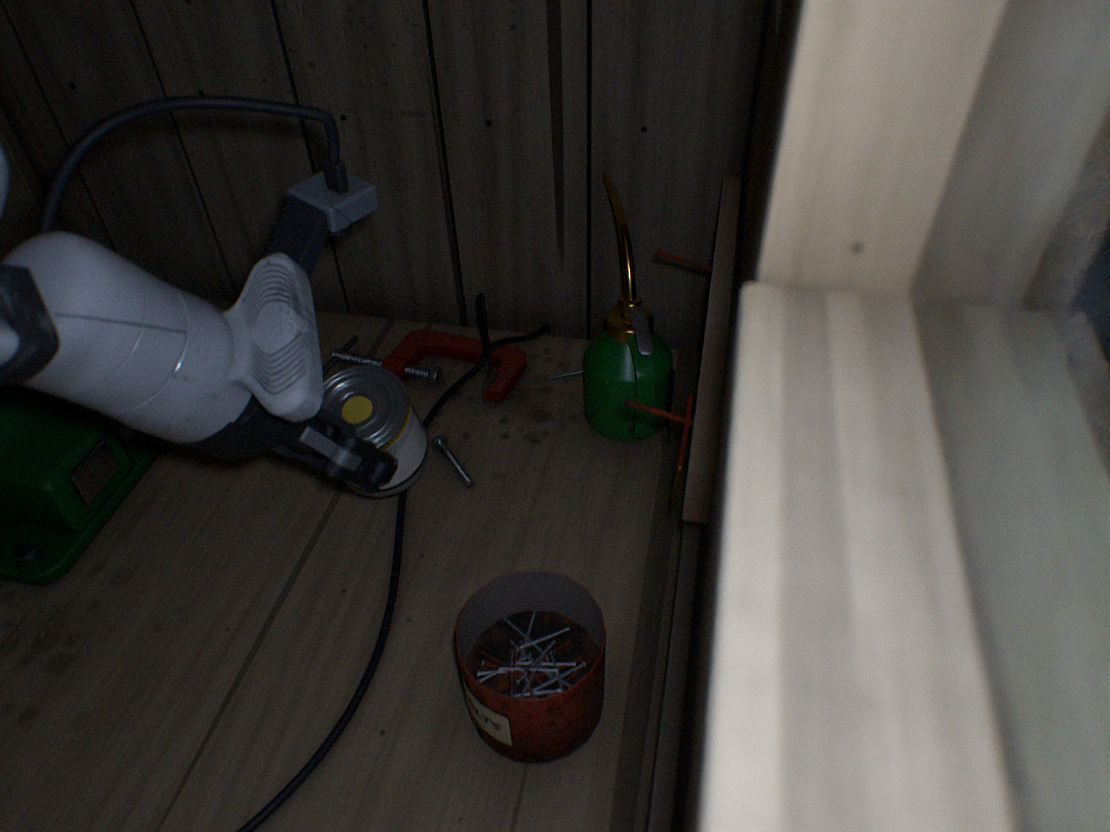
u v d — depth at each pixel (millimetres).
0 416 644
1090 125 187
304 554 647
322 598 616
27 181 857
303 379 398
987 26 178
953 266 218
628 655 573
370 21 684
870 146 201
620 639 583
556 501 680
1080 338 1182
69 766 527
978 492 172
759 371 203
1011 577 156
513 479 700
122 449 690
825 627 149
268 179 814
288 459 725
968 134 194
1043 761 130
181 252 906
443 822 494
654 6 630
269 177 812
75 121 816
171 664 579
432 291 868
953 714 136
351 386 586
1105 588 154
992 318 216
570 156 731
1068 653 144
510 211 782
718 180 716
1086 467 176
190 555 650
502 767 518
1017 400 192
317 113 420
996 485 173
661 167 718
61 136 833
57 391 351
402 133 749
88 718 551
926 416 189
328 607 610
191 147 807
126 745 536
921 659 144
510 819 494
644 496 681
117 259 356
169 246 903
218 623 602
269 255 425
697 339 838
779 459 181
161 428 402
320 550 650
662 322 832
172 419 397
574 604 536
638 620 594
